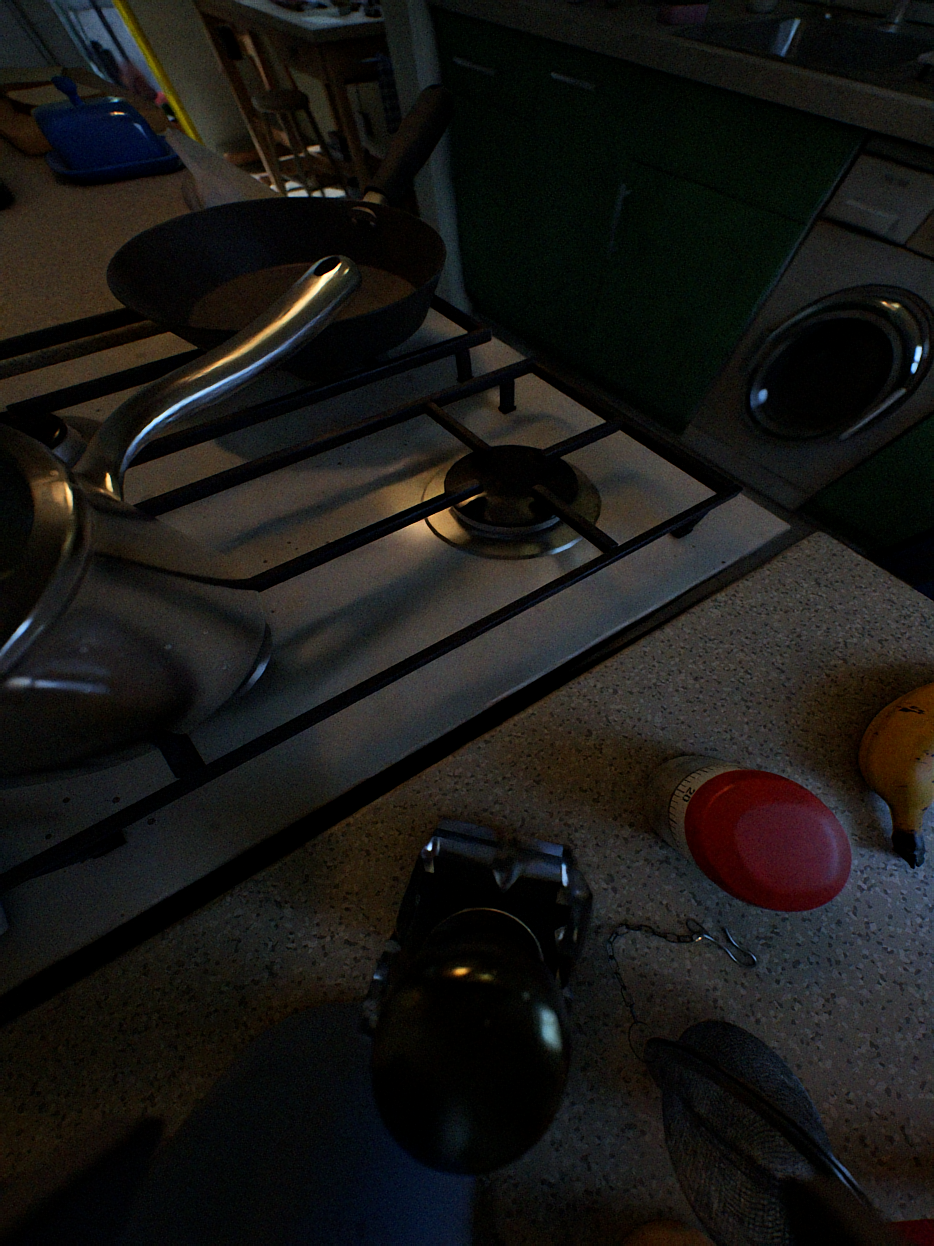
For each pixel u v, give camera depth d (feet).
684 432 4.709
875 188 2.384
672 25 2.643
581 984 0.528
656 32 2.569
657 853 0.594
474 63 3.360
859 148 2.338
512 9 2.952
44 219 1.431
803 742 0.664
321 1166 0.330
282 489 0.922
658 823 0.554
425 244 0.948
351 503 0.905
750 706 0.689
